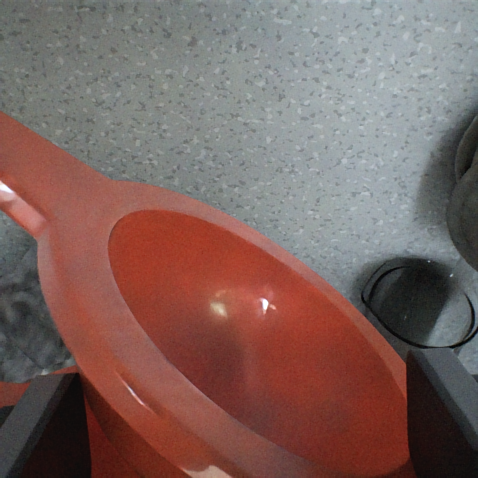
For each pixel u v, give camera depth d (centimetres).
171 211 15.6
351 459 14.7
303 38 28.9
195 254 16.6
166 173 34.2
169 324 16.3
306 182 34.2
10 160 12.9
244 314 17.2
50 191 12.9
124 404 9.9
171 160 33.7
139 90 31.0
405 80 30.1
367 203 35.0
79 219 12.7
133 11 28.4
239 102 31.2
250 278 17.2
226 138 32.6
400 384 15.5
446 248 36.9
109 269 11.9
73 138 33.0
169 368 10.6
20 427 10.4
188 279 16.6
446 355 12.0
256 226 36.4
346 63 29.6
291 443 15.6
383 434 14.7
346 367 16.5
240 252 17.0
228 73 30.2
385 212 35.4
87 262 11.7
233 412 16.1
